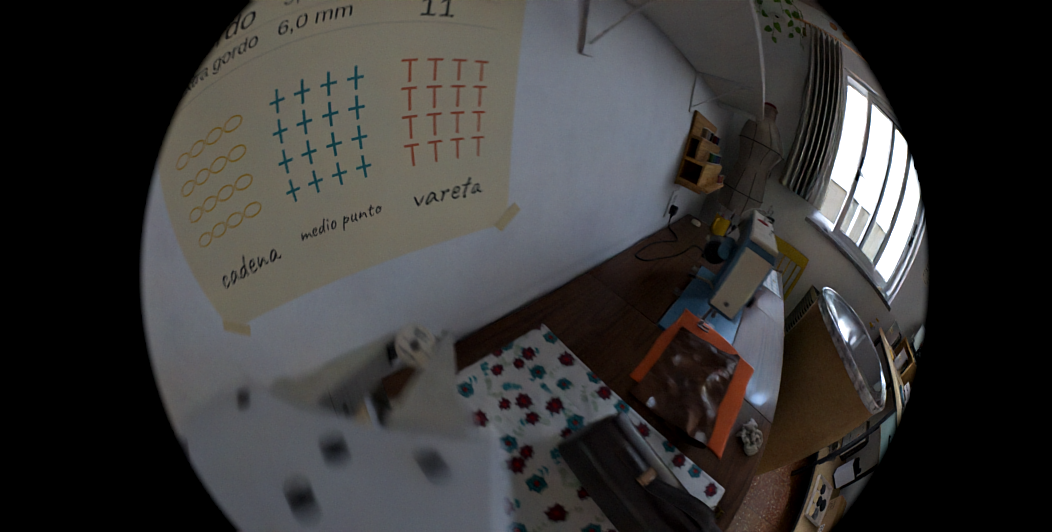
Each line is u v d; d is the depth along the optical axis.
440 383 0.083
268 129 0.080
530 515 0.190
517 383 0.343
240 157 0.069
